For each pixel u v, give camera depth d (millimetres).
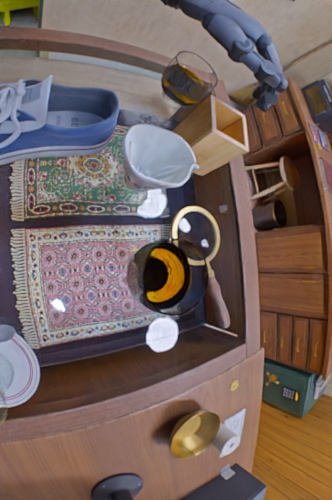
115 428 250
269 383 1513
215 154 286
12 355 195
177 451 270
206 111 248
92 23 791
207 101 247
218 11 125
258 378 419
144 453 267
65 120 228
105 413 247
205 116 249
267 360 1597
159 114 326
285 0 613
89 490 208
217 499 278
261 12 734
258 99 220
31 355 197
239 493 283
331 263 1066
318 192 1489
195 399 326
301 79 1301
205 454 333
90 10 695
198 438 302
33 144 199
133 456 257
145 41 1007
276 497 635
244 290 401
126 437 256
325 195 1064
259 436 1192
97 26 822
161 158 273
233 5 122
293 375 1313
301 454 891
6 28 181
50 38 224
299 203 1667
